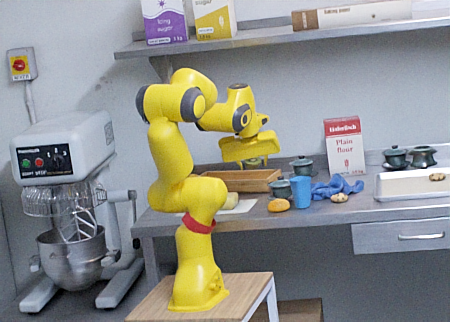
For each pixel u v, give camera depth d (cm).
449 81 435.3
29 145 411.9
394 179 415.5
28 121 468.9
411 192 395.4
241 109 381.3
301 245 460.8
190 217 362.6
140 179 466.3
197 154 459.6
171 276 396.0
